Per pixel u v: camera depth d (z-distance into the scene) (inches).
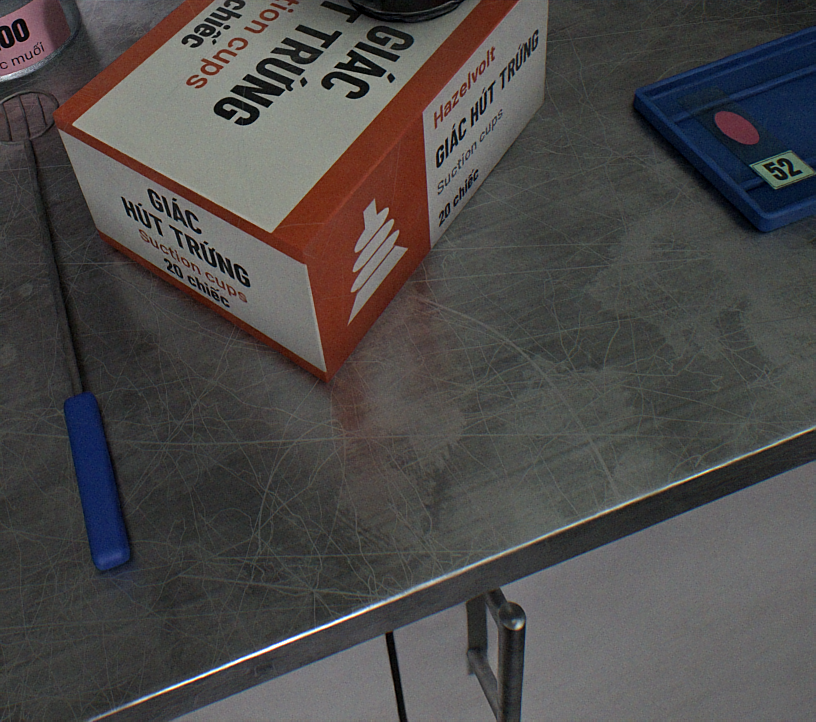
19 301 20.64
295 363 18.18
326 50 18.90
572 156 20.68
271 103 18.04
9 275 21.25
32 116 25.29
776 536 22.56
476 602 19.90
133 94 19.04
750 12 22.97
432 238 19.38
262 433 17.24
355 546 15.45
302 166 16.66
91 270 20.90
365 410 17.18
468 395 17.02
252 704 19.79
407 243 18.47
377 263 17.68
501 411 16.68
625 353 17.04
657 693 27.49
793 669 30.10
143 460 17.29
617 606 22.37
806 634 28.17
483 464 16.04
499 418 16.59
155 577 15.69
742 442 15.49
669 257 18.34
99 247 21.36
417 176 17.83
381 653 20.09
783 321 16.92
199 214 17.14
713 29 22.78
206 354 18.72
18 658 15.16
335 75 18.29
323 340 16.94
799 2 22.90
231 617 15.00
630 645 24.30
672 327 17.24
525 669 23.17
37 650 15.19
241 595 15.22
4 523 16.90
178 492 16.71
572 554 15.64
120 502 16.78
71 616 15.48
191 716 19.28
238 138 17.50
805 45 21.60
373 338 18.26
